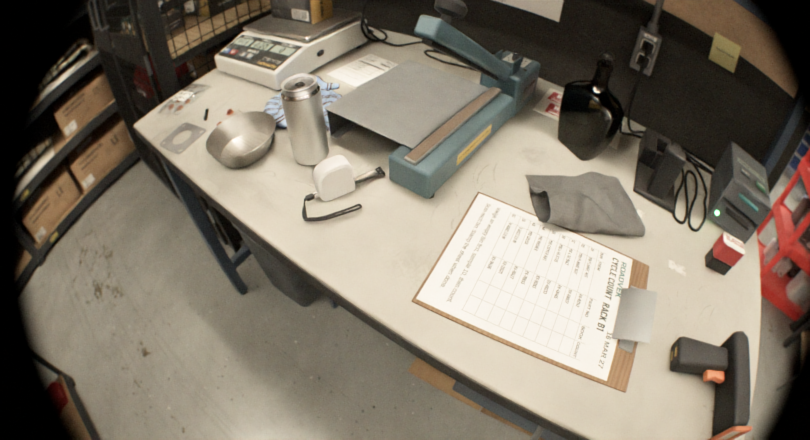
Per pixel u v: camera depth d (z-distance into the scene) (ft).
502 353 1.459
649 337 1.383
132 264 4.953
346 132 2.328
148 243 5.249
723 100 1.986
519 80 2.212
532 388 1.359
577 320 1.536
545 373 1.399
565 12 2.419
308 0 2.585
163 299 4.623
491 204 1.952
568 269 1.708
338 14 2.926
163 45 2.592
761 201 1.572
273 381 4.075
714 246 1.669
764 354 4.041
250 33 2.902
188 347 4.210
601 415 1.264
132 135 5.433
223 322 4.511
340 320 4.668
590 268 1.713
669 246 1.831
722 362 1.199
